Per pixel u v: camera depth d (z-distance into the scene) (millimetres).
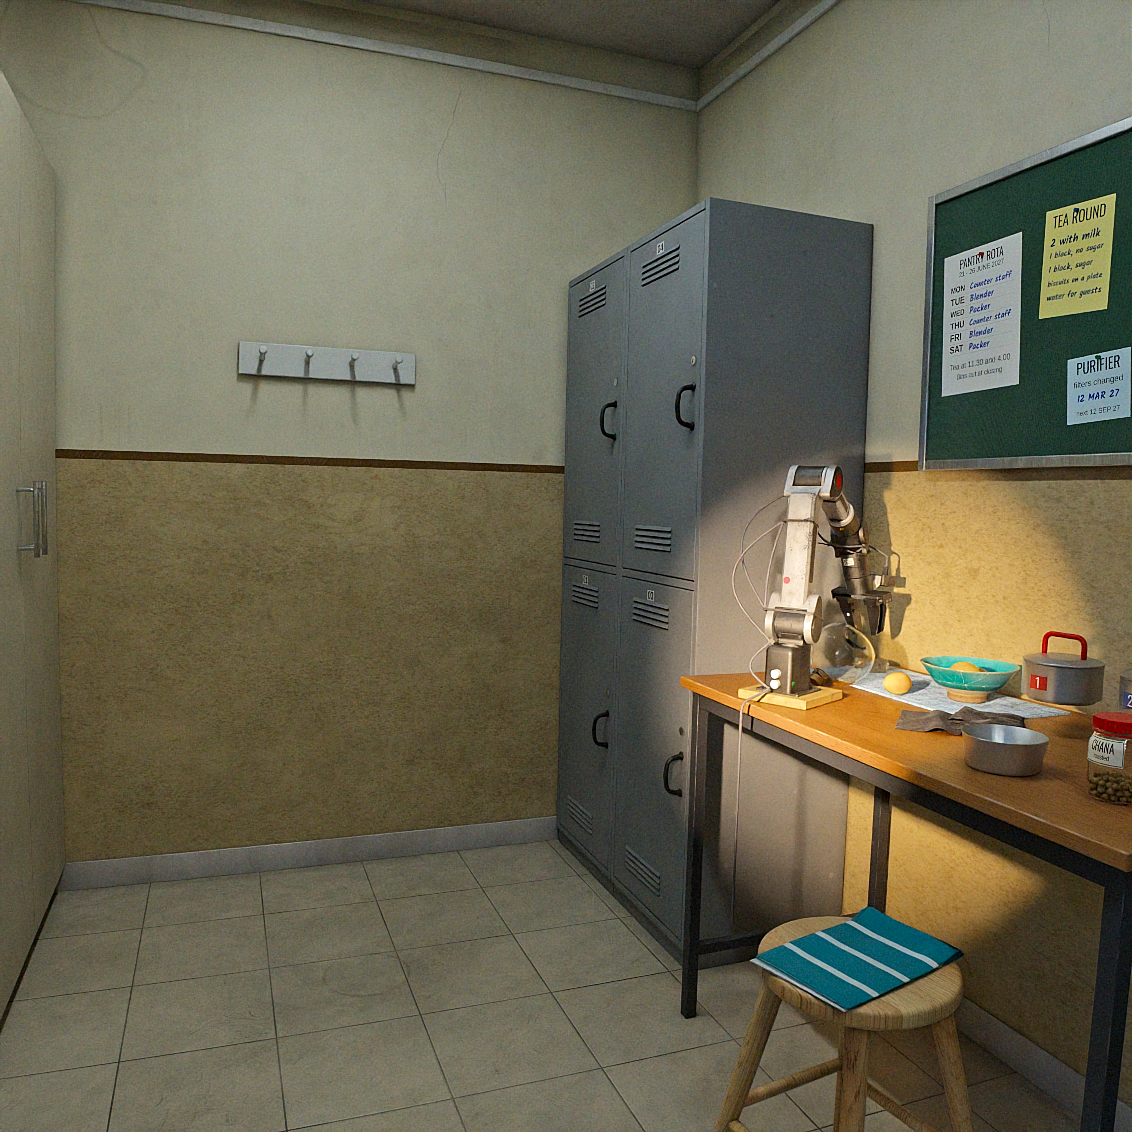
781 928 1429
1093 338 1613
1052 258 1691
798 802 2244
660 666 2279
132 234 2444
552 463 2920
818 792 2263
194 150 2481
